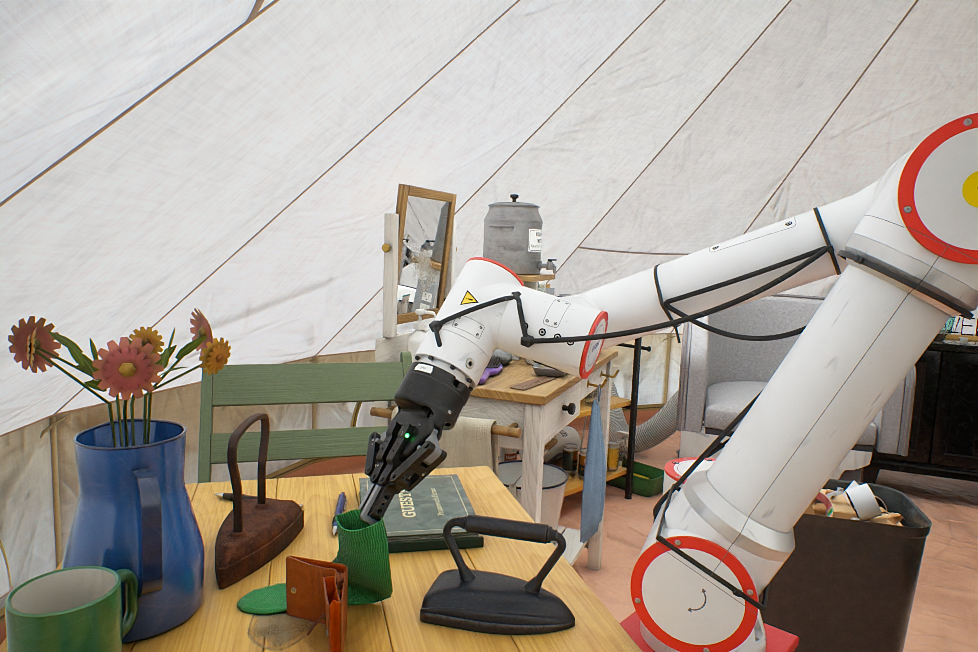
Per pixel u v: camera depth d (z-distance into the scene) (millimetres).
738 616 616
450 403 717
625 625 851
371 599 729
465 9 1256
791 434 597
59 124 595
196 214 1193
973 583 2284
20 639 520
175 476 673
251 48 856
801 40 2393
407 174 1892
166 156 938
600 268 3361
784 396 606
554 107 2157
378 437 758
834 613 1564
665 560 637
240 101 950
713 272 749
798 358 607
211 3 583
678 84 2357
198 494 1016
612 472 2896
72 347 620
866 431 2018
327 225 1862
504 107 1903
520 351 748
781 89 2576
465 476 1137
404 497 977
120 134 821
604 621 710
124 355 593
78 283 1089
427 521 896
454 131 1841
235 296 1893
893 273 545
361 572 698
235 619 689
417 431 703
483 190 2406
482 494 1058
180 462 681
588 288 3495
